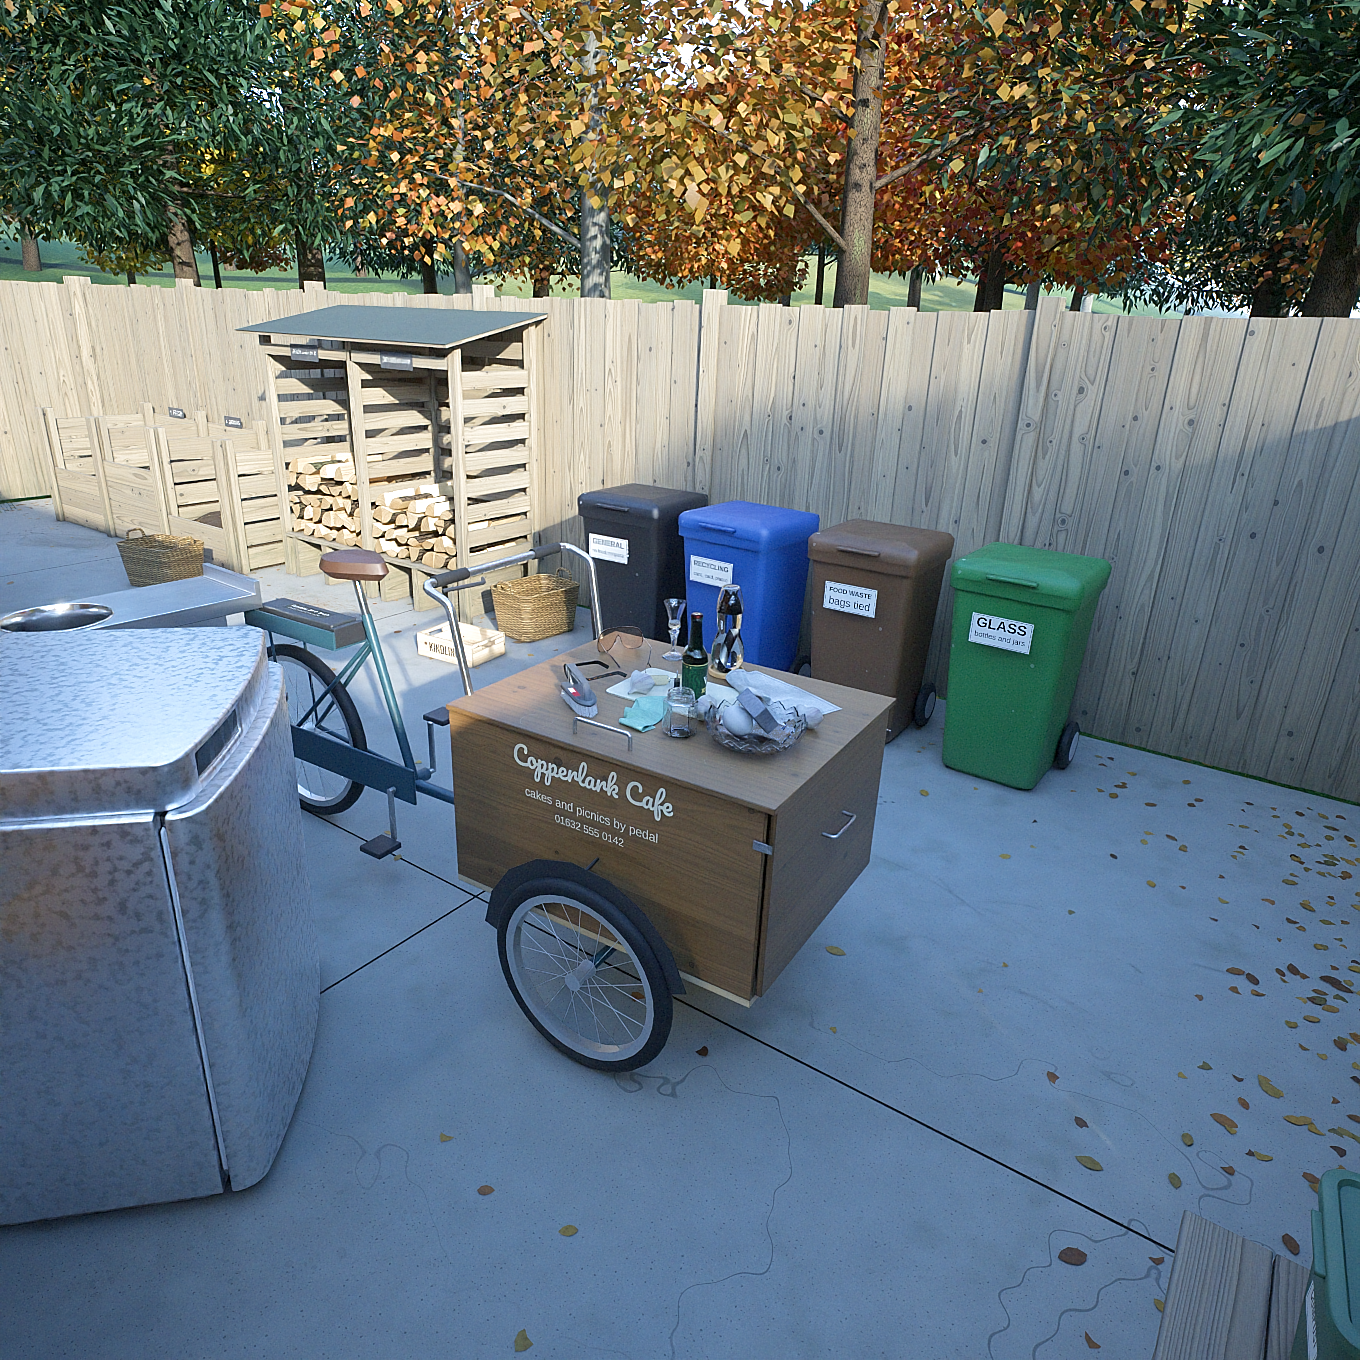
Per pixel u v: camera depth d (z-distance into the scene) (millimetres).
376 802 3349
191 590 2976
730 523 3941
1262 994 2546
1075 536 3874
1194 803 3579
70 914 1547
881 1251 1798
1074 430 3764
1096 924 2821
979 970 2598
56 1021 1612
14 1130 1672
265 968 1826
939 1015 2422
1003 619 3333
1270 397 3361
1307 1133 2106
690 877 1969
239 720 1782
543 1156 1972
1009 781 3616
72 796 1491
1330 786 3593
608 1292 1703
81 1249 1742
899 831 3296
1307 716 3567
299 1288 1688
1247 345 3353
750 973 1958
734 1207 1876
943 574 3933
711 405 4663
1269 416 3379
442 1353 1593
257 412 6919
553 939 2656
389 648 4860
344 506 5698
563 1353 1600
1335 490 3327
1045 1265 1784
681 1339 1629
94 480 6834
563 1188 1902
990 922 2810
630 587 4444
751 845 1858
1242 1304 1088
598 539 4355
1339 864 3199
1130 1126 2106
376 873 2931
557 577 5290
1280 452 3390
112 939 1579
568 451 5314
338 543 5788
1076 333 3658
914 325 4012
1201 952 2712
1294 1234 1866
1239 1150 2055
